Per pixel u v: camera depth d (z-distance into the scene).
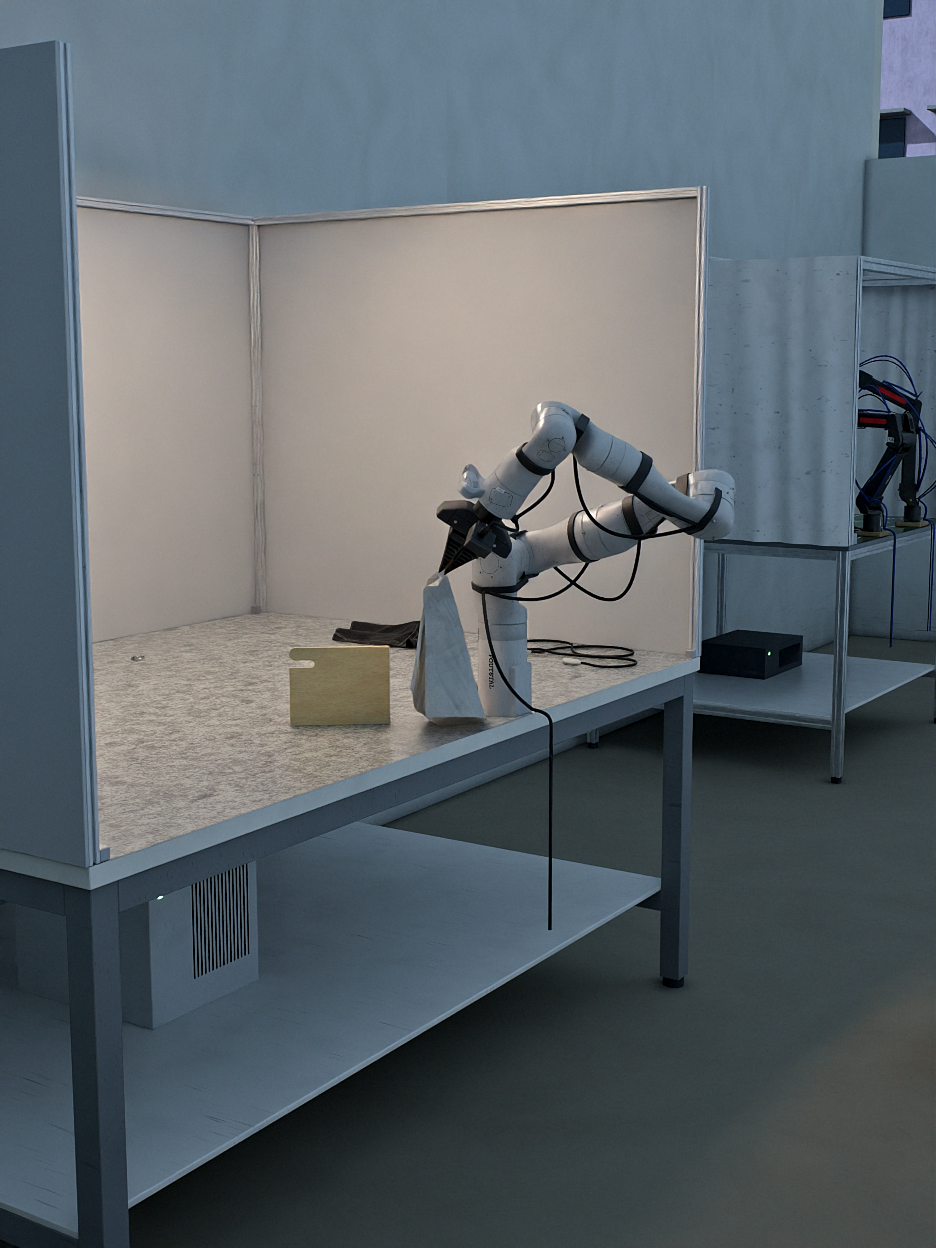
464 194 5.141
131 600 3.898
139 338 3.851
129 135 3.880
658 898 3.687
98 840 2.092
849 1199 2.753
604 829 4.978
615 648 3.715
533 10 5.409
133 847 2.168
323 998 3.018
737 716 5.698
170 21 3.968
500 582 2.945
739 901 4.301
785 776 5.626
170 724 2.924
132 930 2.869
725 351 5.525
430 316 3.897
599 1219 2.689
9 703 2.118
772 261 5.393
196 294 4.003
